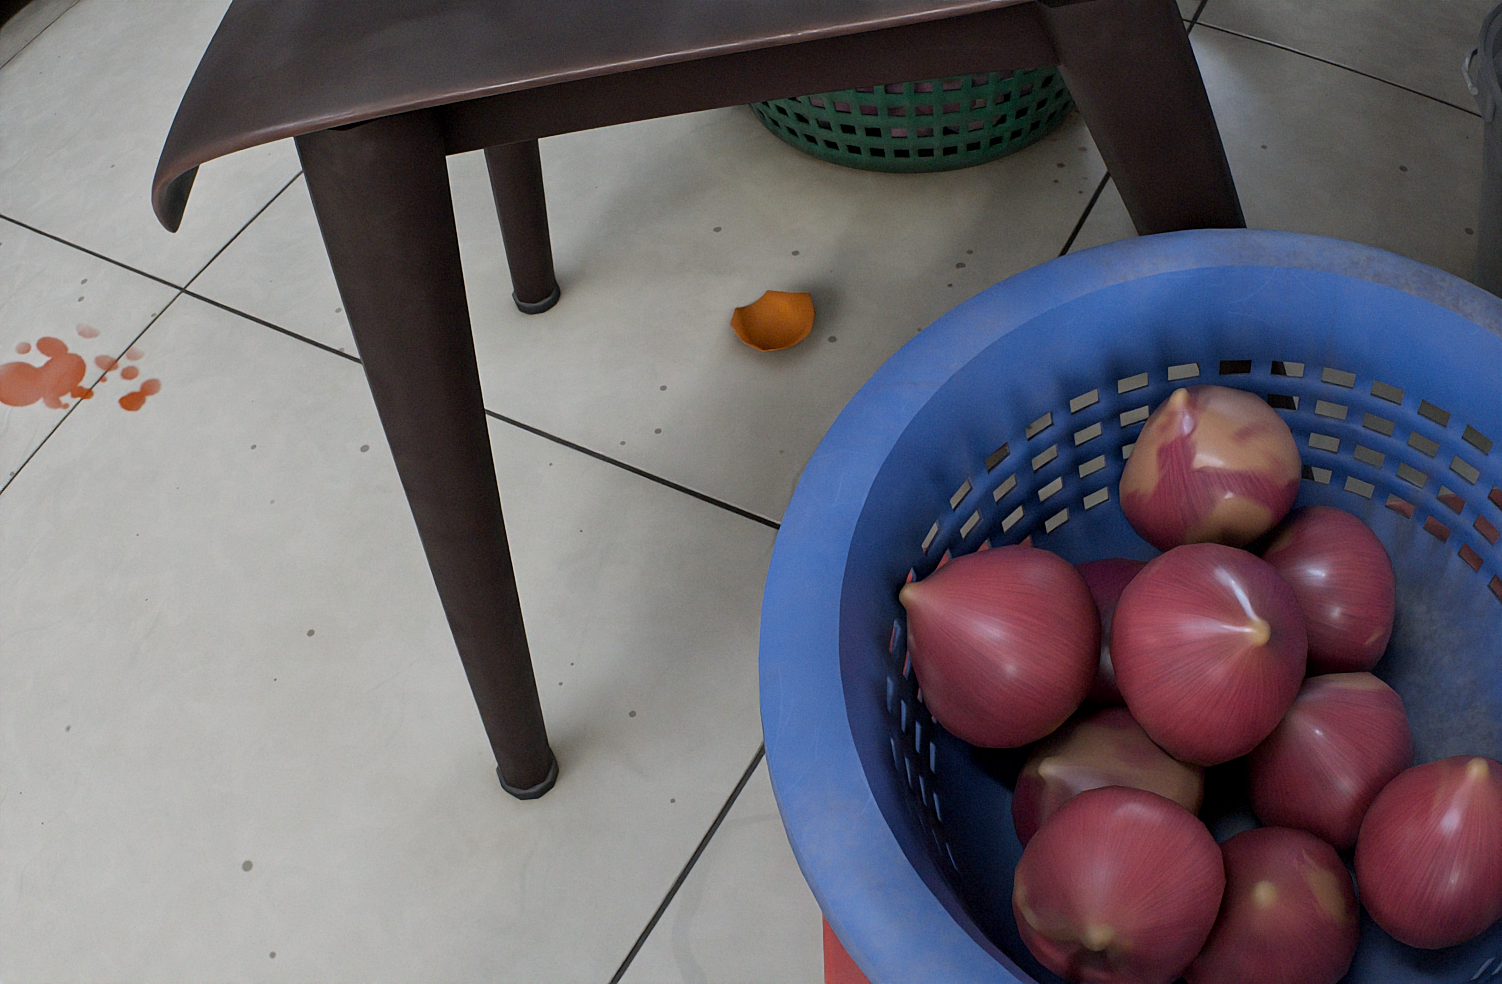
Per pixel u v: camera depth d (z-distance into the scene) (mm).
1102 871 343
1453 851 332
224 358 965
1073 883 346
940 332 441
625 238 983
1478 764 336
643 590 791
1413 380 441
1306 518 432
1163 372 467
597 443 865
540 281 926
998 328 440
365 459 883
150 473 904
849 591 390
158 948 678
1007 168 981
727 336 908
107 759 760
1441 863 333
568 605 791
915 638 405
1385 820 354
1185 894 340
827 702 364
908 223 955
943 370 432
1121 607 394
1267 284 447
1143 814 351
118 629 821
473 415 525
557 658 770
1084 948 340
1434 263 874
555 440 873
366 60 400
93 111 1237
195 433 921
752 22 401
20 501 907
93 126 1217
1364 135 967
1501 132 648
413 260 455
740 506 820
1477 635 449
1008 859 437
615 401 885
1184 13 1088
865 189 984
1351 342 447
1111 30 429
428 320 476
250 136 390
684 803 705
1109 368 461
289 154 1117
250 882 701
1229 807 440
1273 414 428
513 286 943
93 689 794
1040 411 458
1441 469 448
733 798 705
